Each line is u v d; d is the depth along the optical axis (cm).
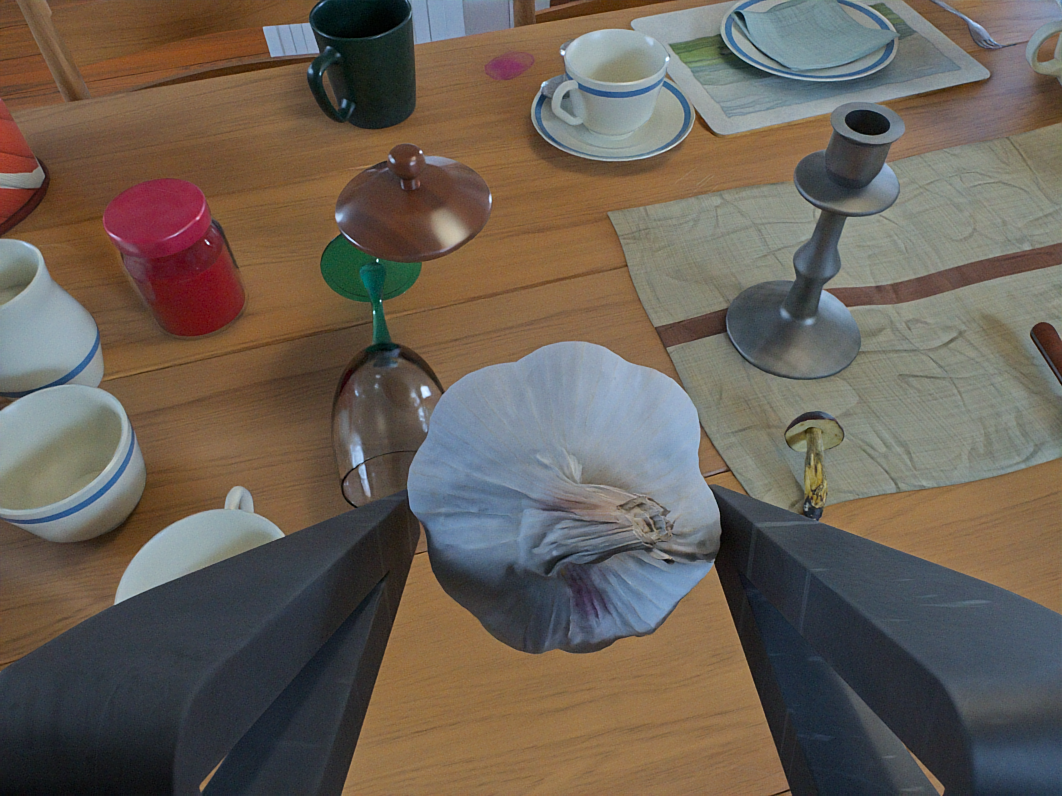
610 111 67.3
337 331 58.8
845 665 8.9
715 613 45.3
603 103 66.7
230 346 58.1
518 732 41.6
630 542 10.2
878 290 59.9
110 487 44.7
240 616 8.7
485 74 79.1
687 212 65.8
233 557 10.5
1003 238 63.3
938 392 54.2
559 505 10.6
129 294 61.5
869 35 77.4
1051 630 7.8
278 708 11.1
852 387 54.4
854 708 10.8
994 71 77.7
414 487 12.5
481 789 40.0
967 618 8.2
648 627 12.3
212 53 226.6
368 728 41.9
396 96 71.6
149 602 9.0
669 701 42.4
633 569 11.4
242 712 8.1
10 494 47.1
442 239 43.2
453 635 44.8
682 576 11.9
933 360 55.8
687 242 63.6
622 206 66.7
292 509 49.8
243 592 9.4
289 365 56.9
